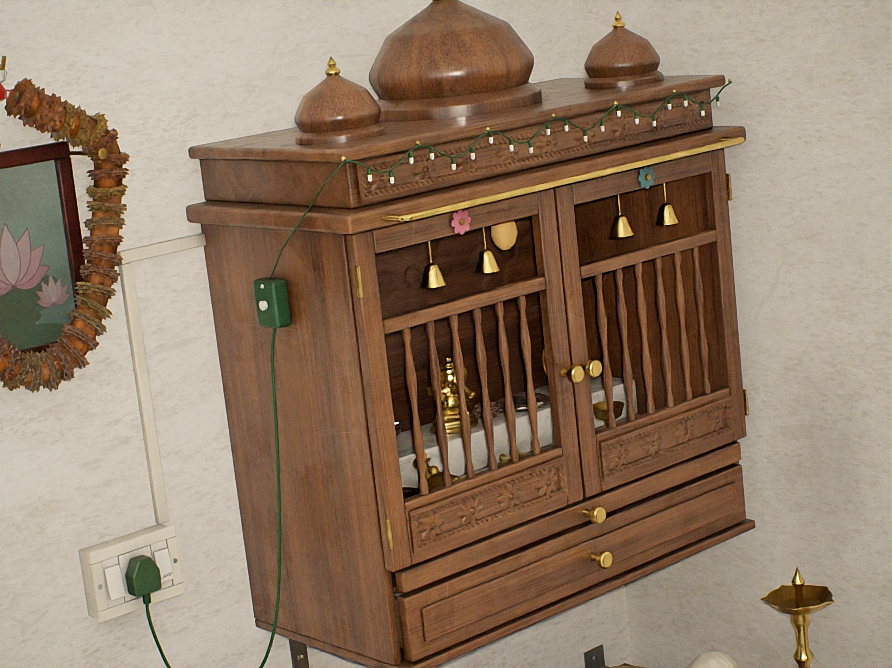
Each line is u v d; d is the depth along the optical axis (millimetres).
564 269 2283
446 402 2464
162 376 2274
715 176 2447
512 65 2283
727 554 2667
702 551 2703
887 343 2379
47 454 2181
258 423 2286
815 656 2584
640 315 2386
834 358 2447
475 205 2100
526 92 2303
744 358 2563
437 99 2268
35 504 2175
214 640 2356
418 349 2514
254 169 2195
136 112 2219
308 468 2227
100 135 2120
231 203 2238
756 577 2634
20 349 2137
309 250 2132
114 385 2231
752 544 2627
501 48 2283
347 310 2102
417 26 2297
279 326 2171
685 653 2774
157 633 2300
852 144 2353
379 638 2193
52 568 2197
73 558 2214
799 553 2564
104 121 2118
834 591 2532
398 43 2297
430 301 2522
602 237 2643
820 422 2487
